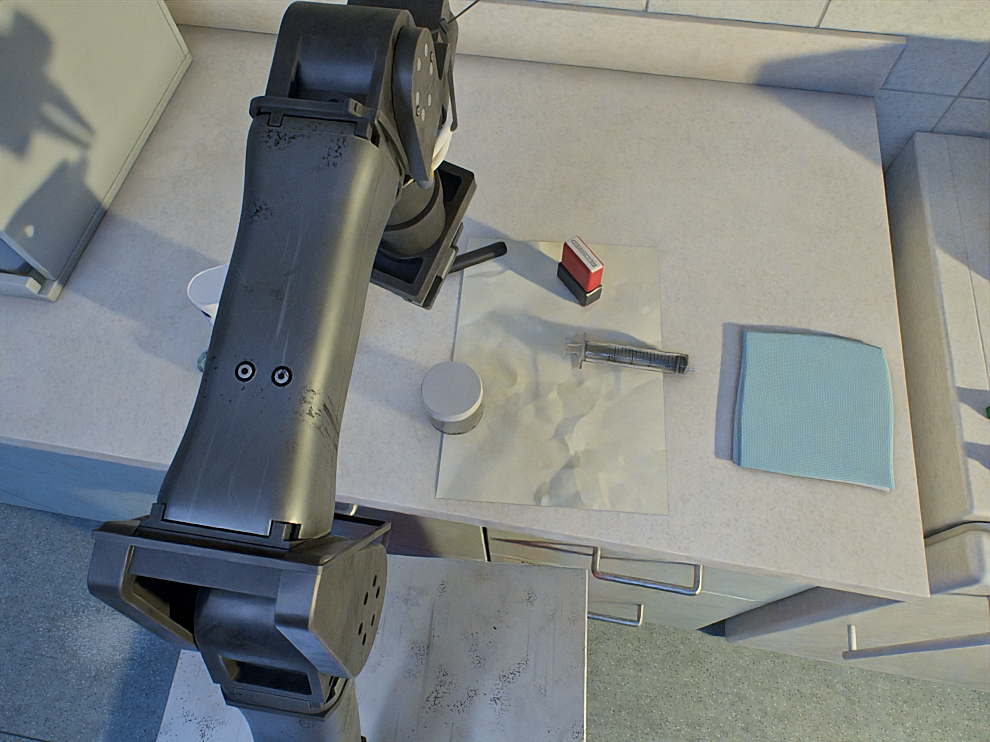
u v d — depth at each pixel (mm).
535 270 704
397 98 288
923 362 749
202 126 812
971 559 619
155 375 656
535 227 731
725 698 1315
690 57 807
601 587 1023
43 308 695
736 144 781
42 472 997
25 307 696
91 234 734
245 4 853
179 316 687
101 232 739
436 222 434
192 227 740
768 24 764
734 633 1264
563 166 771
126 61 748
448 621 633
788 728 1289
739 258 706
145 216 749
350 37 278
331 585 247
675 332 667
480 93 829
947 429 684
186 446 250
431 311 684
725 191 749
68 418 636
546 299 687
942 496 675
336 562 247
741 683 1326
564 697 602
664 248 714
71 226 704
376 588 322
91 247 730
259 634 287
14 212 631
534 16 796
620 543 573
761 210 735
